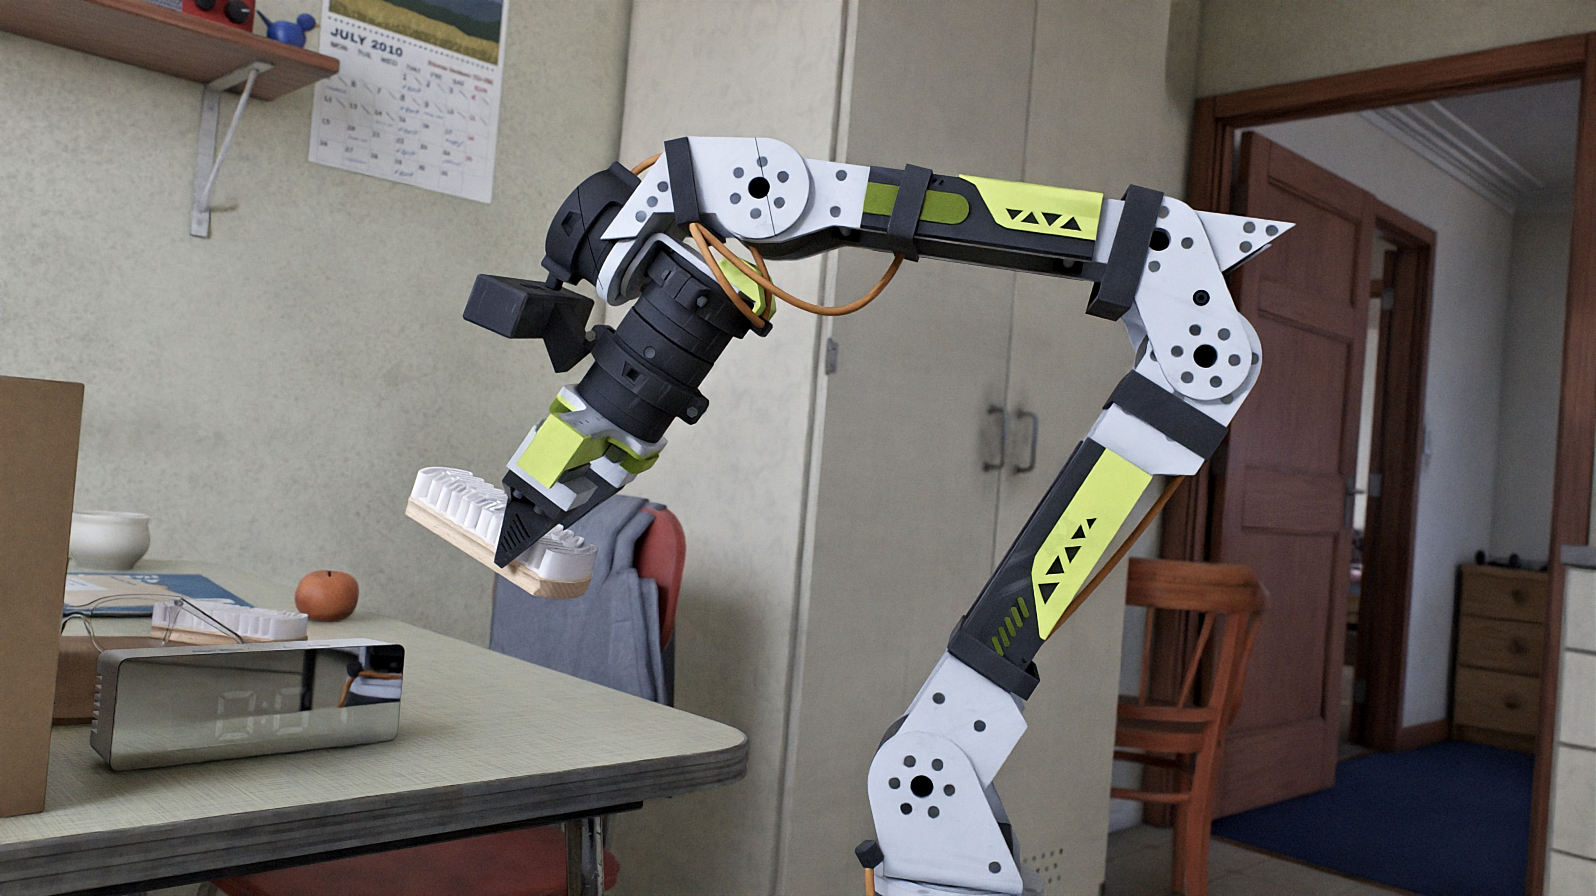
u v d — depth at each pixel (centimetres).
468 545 71.1
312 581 117.0
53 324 156.7
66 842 52.5
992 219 63.6
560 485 64.4
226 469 172.2
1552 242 548.5
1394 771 448.7
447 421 195.5
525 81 202.8
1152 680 349.6
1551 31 290.4
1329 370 397.5
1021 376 208.8
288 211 176.7
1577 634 225.9
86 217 158.8
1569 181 531.1
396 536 190.3
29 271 154.6
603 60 213.3
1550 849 228.0
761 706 178.6
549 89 206.0
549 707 87.2
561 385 210.0
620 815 200.4
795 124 182.9
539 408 207.2
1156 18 234.4
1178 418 62.0
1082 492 62.3
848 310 67.2
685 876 187.8
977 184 63.7
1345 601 410.1
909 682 191.5
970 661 62.8
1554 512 282.5
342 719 71.2
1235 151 374.1
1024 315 208.6
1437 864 331.5
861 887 185.7
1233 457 353.6
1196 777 254.5
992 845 62.4
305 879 129.7
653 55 209.9
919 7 186.7
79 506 159.6
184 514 168.6
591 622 154.9
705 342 67.8
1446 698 525.5
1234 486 354.6
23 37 153.1
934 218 64.0
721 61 196.5
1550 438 543.2
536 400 206.7
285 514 178.2
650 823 194.8
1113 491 62.1
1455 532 524.8
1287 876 309.6
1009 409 206.8
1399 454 487.5
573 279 71.4
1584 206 281.3
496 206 200.0
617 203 68.1
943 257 69.7
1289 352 377.7
